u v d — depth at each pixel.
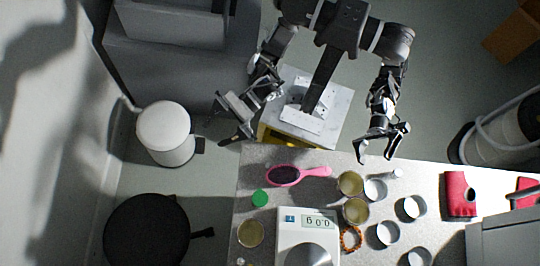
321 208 1.374
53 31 1.407
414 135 2.474
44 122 1.418
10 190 1.252
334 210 1.352
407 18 2.736
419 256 1.349
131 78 2.011
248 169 1.395
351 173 1.381
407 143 2.454
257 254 1.311
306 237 1.279
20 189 1.309
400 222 1.381
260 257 1.309
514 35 2.479
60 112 1.530
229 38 1.775
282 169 1.372
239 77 1.887
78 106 1.685
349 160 1.435
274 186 1.384
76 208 1.787
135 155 2.296
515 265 1.102
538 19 2.516
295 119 1.926
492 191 1.443
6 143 1.203
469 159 2.373
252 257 1.307
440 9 2.780
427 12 2.764
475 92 2.601
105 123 2.025
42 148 1.424
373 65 2.603
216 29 1.588
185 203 2.235
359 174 1.356
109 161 2.110
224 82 1.952
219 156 2.333
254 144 1.425
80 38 1.630
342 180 1.400
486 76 2.645
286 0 1.269
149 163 2.288
